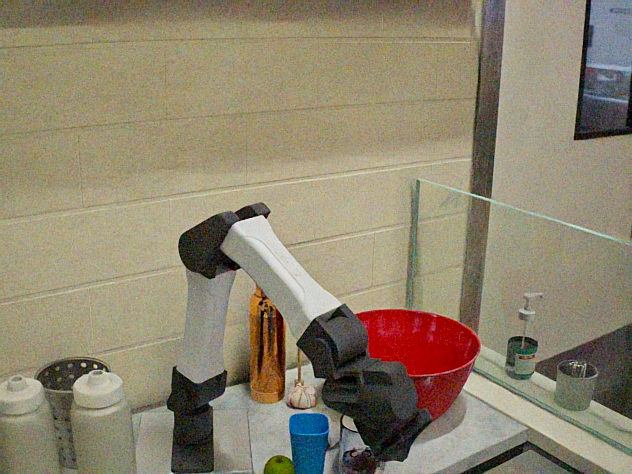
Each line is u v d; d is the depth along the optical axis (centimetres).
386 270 165.3
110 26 116.0
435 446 127.6
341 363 96.8
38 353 123.5
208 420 124.0
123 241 127.5
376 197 158.0
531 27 182.6
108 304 128.9
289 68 137.3
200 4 123.8
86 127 118.4
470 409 139.8
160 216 130.3
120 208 125.5
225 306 114.7
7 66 108.4
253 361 138.9
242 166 137.2
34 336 122.3
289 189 144.6
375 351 147.6
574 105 200.7
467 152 170.3
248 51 131.5
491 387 148.2
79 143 118.4
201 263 106.8
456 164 169.2
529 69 186.1
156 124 125.4
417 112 158.3
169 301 135.9
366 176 154.8
